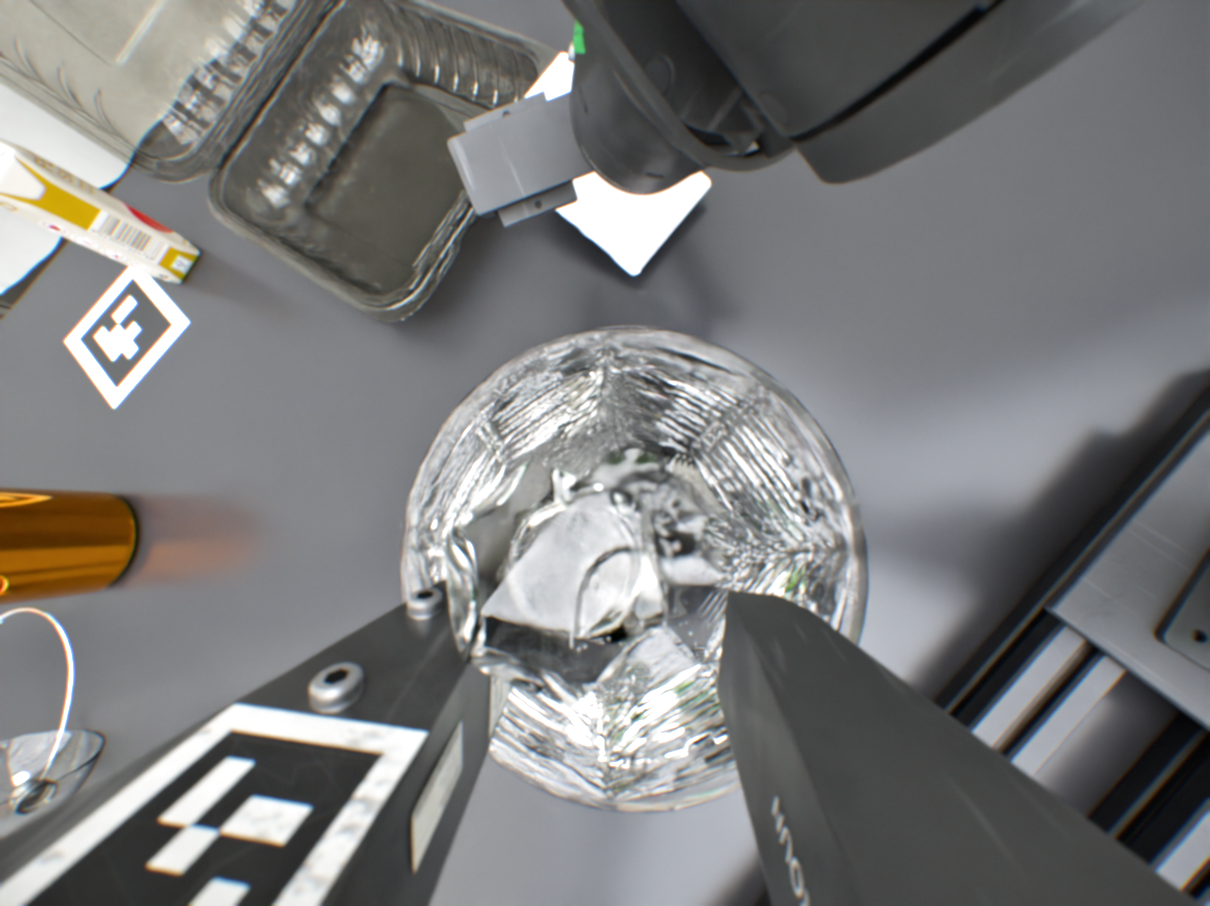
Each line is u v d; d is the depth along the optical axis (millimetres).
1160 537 186
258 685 294
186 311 358
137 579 326
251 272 351
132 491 339
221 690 299
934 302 252
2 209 366
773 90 58
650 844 236
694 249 284
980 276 249
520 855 247
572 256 300
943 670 224
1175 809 182
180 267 355
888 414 247
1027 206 250
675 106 87
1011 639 210
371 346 319
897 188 266
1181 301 229
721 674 90
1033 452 231
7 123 339
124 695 312
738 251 278
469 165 160
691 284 281
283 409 325
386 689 58
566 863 242
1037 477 229
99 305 377
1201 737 192
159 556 325
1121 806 197
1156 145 243
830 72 51
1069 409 231
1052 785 209
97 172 388
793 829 51
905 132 52
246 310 346
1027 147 255
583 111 127
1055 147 252
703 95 86
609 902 236
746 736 71
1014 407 236
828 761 50
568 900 239
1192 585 179
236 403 334
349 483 305
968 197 257
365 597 289
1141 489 210
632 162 126
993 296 246
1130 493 213
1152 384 226
